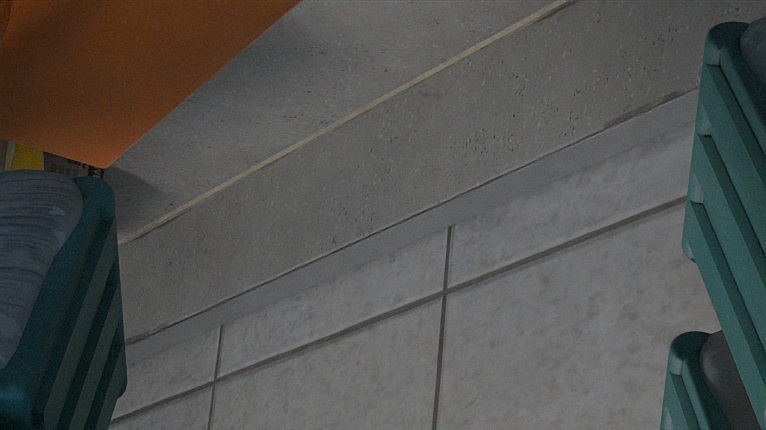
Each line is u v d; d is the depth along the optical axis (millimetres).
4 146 877
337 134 901
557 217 767
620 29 736
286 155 937
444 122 824
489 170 783
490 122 793
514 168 769
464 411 780
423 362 817
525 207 788
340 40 824
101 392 133
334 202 883
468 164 798
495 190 784
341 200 879
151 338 1006
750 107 118
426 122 836
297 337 915
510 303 776
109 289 134
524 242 781
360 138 881
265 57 845
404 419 816
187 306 979
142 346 1020
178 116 911
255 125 913
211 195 994
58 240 126
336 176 889
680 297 689
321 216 890
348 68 848
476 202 797
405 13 796
